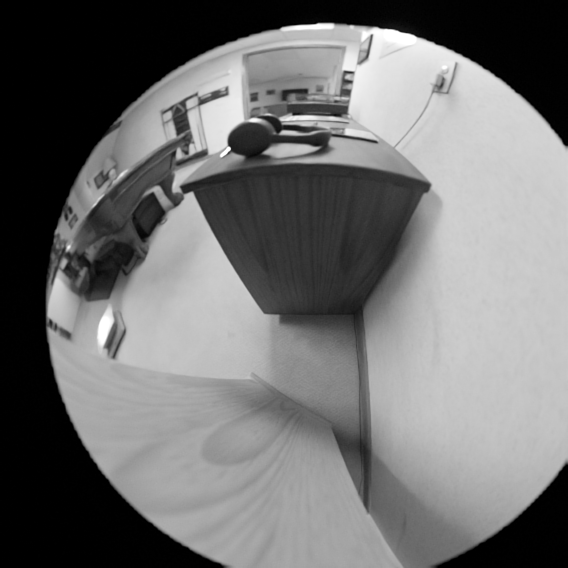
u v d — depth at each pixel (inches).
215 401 9.82
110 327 19.75
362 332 30.03
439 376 10.38
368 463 20.47
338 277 19.95
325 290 22.75
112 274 31.20
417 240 13.48
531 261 3.75
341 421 26.13
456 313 9.27
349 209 11.34
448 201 8.73
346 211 11.51
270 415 14.87
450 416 8.26
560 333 2.23
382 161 8.69
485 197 5.59
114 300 28.01
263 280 19.71
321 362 30.33
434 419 9.82
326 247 15.18
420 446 10.42
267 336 31.28
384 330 21.41
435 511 4.48
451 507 3.56
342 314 31.34
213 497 2.14
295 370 29.28
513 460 2.19
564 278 2.02
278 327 32.21
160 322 29.00
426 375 12.00
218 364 27.83
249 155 7.56
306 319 33.41
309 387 28.28
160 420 3.77
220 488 2.82
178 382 7.89
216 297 33.35
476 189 6.02
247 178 7.85
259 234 13.02
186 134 24.60
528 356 3.84
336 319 33.97
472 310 7.87
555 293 2.58
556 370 2.09
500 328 5.78
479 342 7.17
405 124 10.20
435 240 11.01
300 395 27.53
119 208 16.29
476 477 3.73
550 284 2.83
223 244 13.43
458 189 7.46
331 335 32.57
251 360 29.08
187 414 5.89
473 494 2.94
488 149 3.77
